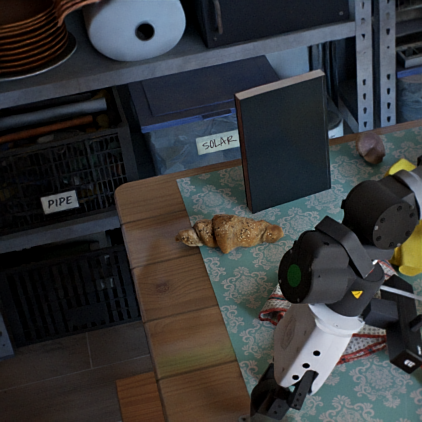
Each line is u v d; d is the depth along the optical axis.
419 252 1.402
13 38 2.060
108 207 2.319
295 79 1.457
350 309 1.027
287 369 1.059
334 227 0.987
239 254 1.467
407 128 1.705
